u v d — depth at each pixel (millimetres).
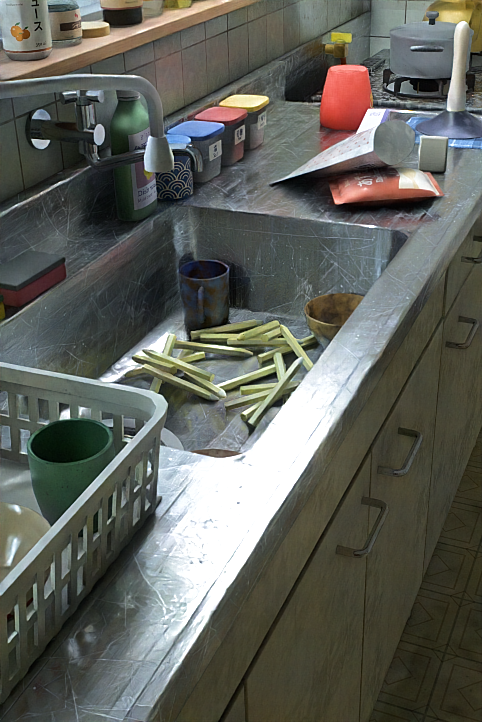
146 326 1492
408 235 1387
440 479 1751
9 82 856
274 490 842
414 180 1489
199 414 1284
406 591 1605
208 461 888
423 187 1478
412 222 1431
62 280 1273
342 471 1063
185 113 1676
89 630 700
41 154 1337
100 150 1479
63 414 1293
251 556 764
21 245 1286
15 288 1185
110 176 1470
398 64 2103
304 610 1003
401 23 2626
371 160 1479
